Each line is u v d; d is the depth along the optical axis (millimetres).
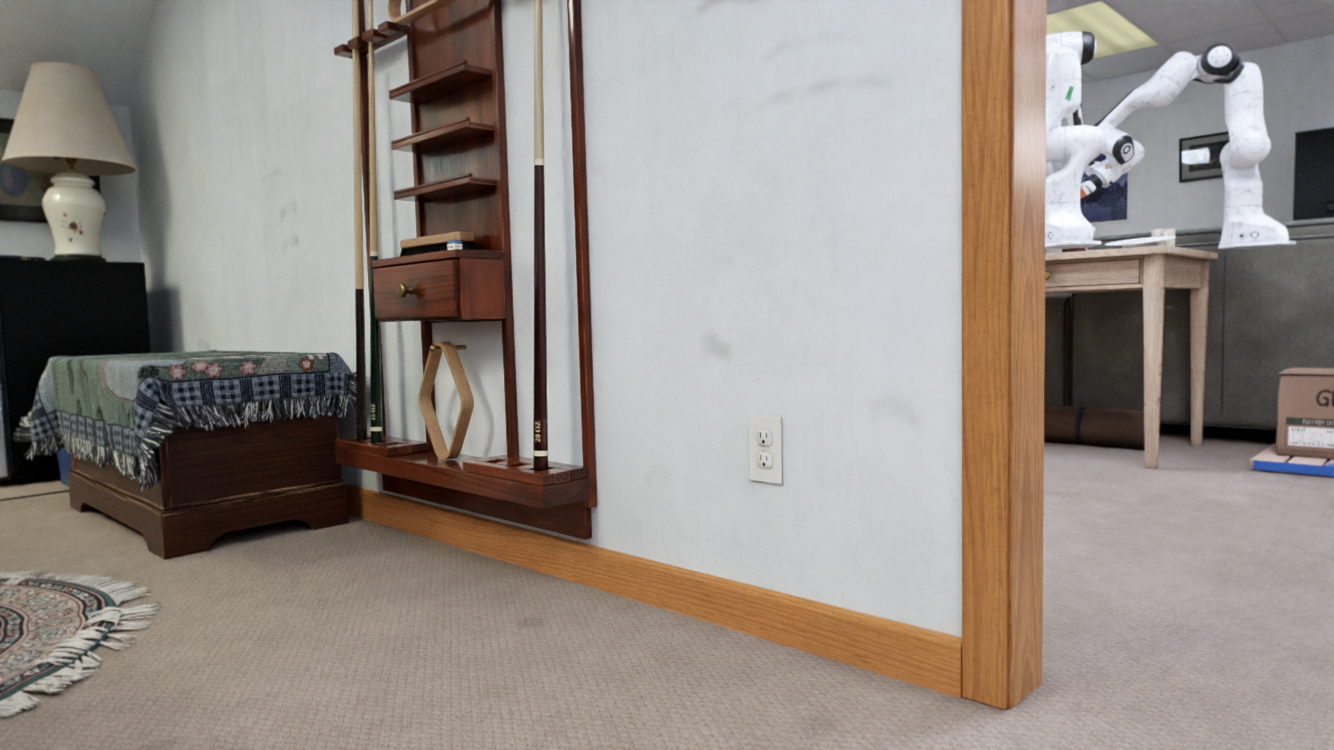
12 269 3099
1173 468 2924
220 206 3125
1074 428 3443
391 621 1621
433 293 1891
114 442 2219
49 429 2717
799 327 1402
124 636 1556
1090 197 6829
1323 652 1365
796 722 1178
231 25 2936
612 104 1669
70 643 1498
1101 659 1361
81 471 2670
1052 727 1145
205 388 2142
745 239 1466
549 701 1263
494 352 2001
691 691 1284
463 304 1842
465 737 1160
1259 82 2948
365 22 2305
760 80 1421
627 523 1725
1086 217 6859
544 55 1800
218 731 1196
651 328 1638
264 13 2745
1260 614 1538
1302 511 2281
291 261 2738
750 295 1468
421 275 1920
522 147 1873
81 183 3384
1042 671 1322
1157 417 2902
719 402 1533
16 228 3510
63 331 3216
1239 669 1310
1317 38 5776
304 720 1222
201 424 2125
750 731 1156
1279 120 5951
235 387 2194
